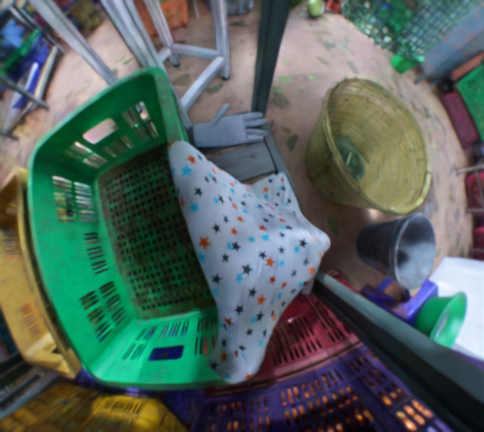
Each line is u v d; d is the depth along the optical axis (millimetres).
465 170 546
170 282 356
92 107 205
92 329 227
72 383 257
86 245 295
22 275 278
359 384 168
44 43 459
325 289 316
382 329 141
